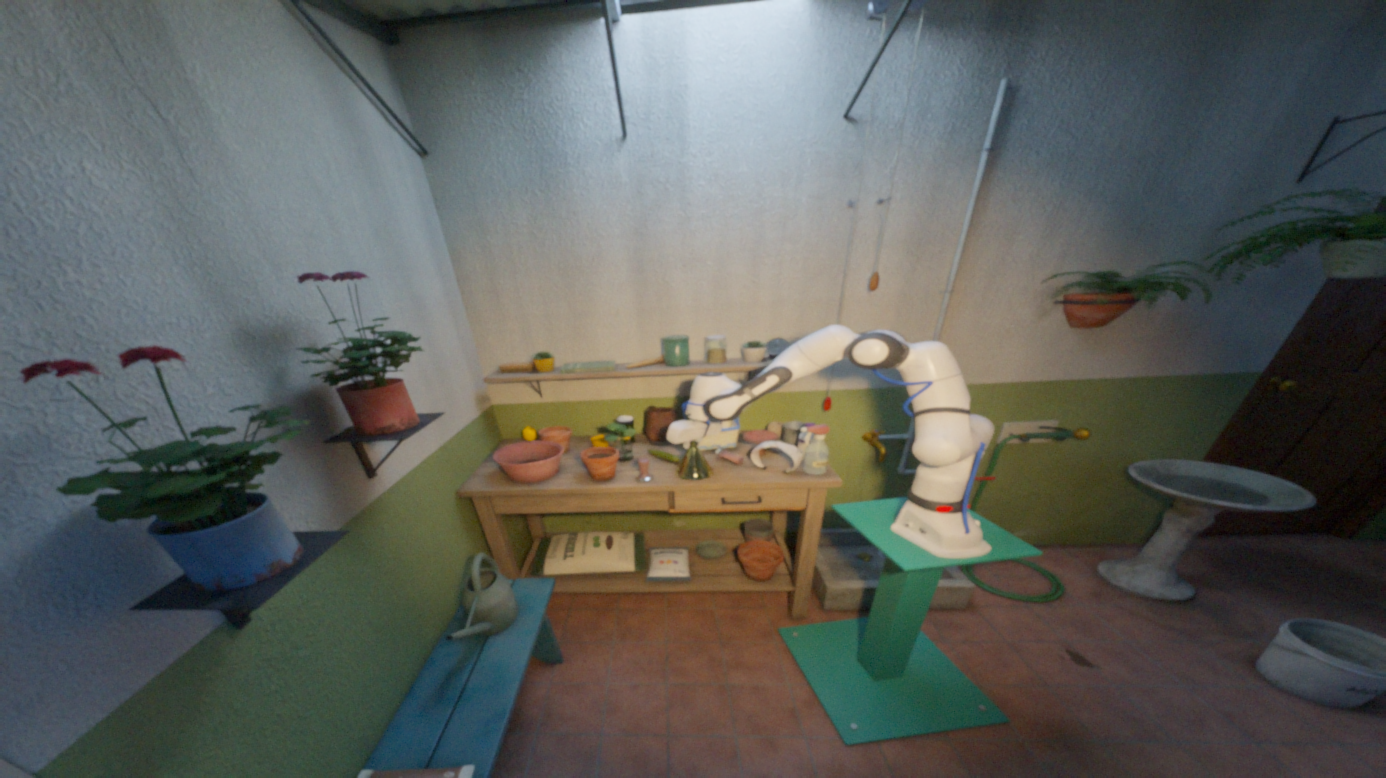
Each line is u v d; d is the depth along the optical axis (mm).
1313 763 1248
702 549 2041
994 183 1438
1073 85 1303
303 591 911
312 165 1004
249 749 779
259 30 887
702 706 1520
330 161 1060
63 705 550
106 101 631
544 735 1457
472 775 995
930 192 1459
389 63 1327
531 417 1973
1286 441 1933
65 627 556
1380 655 1386
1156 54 1260
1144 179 1415
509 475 1583
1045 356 1728
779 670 1635
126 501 501
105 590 597
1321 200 1424
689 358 1694
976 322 1672
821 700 1502
